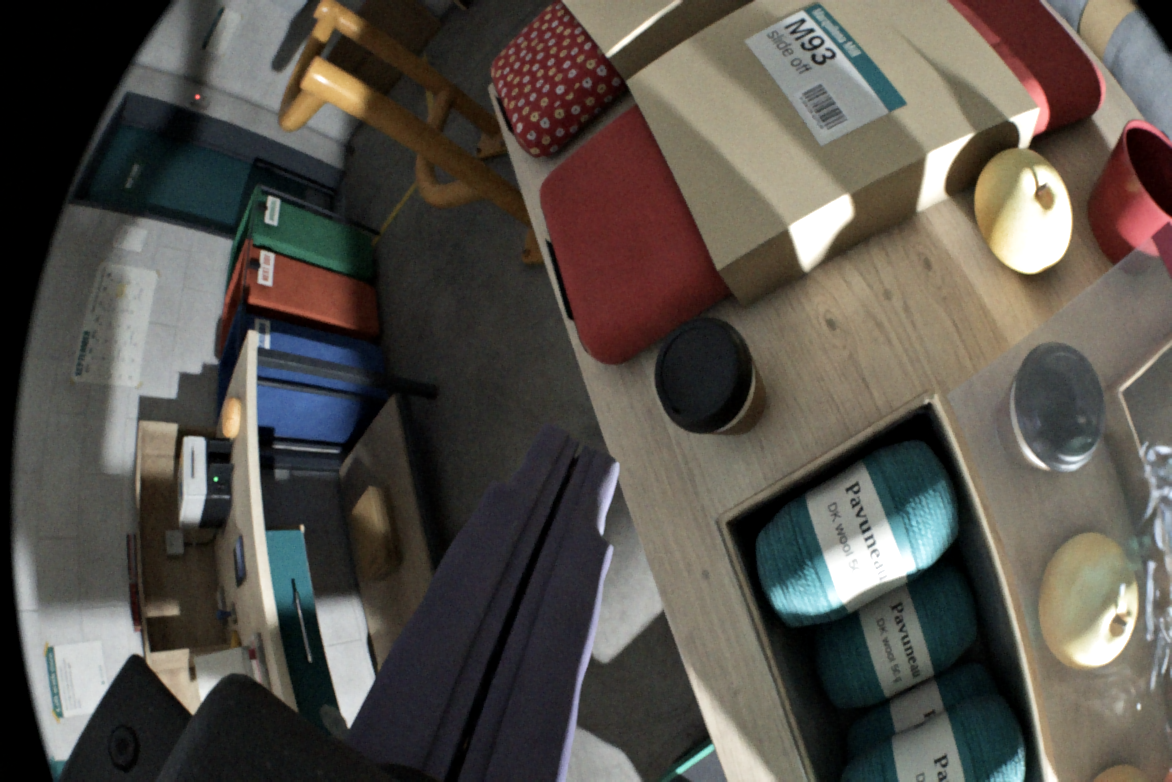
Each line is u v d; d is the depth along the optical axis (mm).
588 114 431
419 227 2017
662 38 368
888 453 229
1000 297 285
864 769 234
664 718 1400
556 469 113
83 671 586
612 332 373
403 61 1196
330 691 1029
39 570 468
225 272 1558
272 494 1617
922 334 318
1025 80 204
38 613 431
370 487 1802
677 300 355
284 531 1064
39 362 491
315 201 2471
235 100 1622
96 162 671
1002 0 197
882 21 247
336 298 1826
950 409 309
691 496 404
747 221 306
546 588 85
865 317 338
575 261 383
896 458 222
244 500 1004
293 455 1774
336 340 1768
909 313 322
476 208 1816
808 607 240
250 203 1477
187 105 1227
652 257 350
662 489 416
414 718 54
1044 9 176
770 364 374
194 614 1115
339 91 720
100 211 744
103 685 658
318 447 1884
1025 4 185
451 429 1831
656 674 1413
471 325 1792
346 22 918
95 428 810
